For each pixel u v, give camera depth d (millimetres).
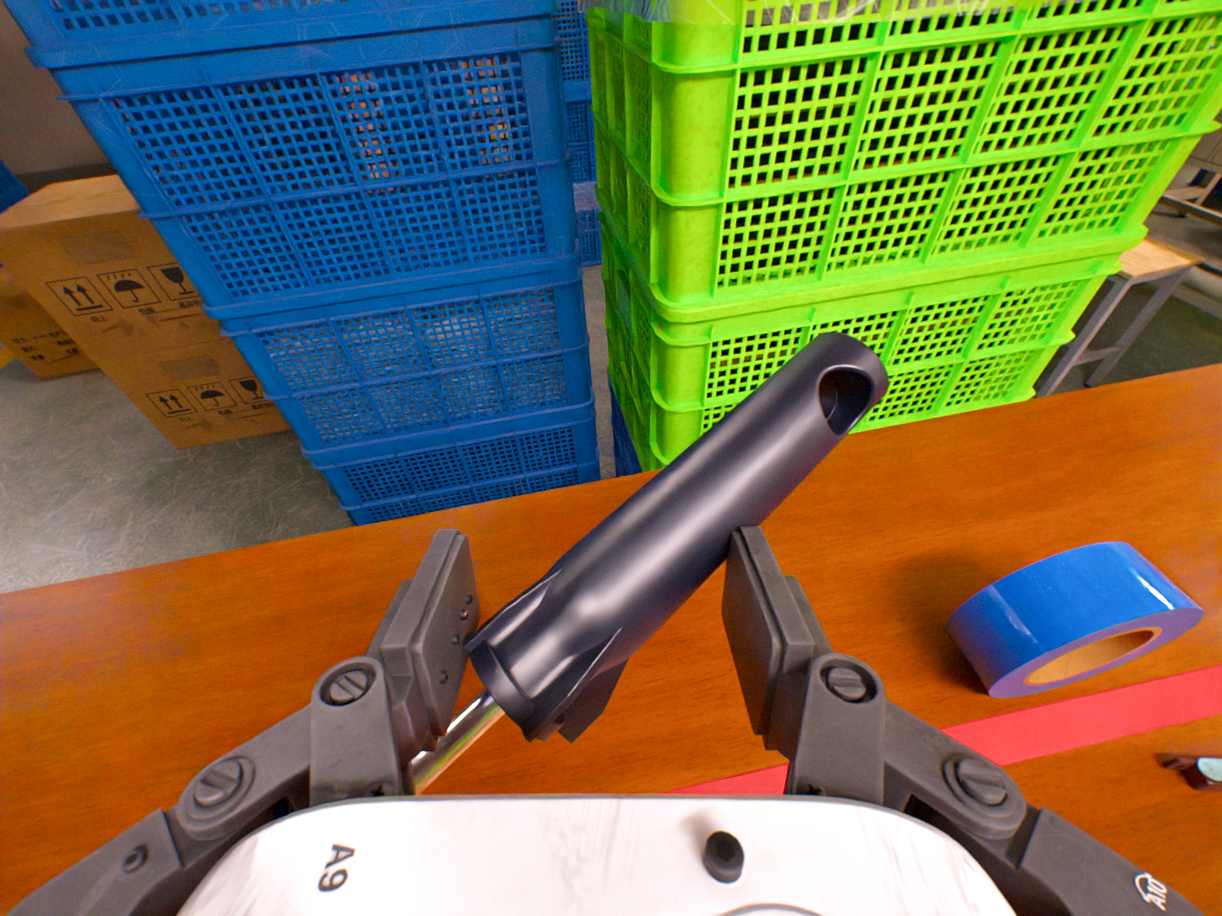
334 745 82
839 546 495
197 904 59
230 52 689
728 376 745
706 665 425
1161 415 587
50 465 1782
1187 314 1961
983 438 580
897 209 614
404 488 1370
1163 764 355
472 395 1156
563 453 1341
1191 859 322
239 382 1664
